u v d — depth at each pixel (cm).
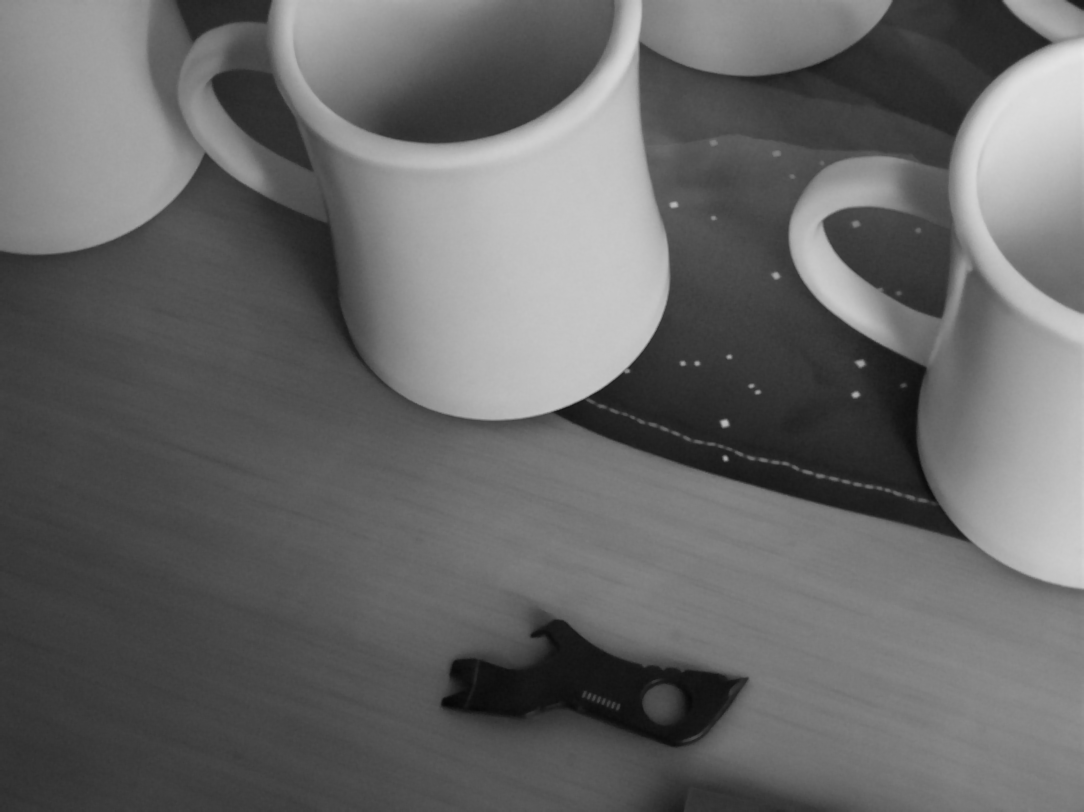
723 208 68.0
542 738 60.8
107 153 66.2
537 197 58.0
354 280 63.0
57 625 63.0
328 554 63.5
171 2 66.4
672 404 65.1
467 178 56.7
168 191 68.6
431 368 63.6
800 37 68.9
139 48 64.8
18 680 62.3
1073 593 61.9
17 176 65.9
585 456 64.5
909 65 70.0
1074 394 55.2
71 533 64.2
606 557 63.1
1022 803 59.3
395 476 64.5
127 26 63.8
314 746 61.0
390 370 64.7
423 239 59.1
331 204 60.8
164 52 66.1
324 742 61.0
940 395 60.9
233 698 61.7
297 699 61.6
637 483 64.1
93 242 68.3
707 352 65.8
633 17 57.6
